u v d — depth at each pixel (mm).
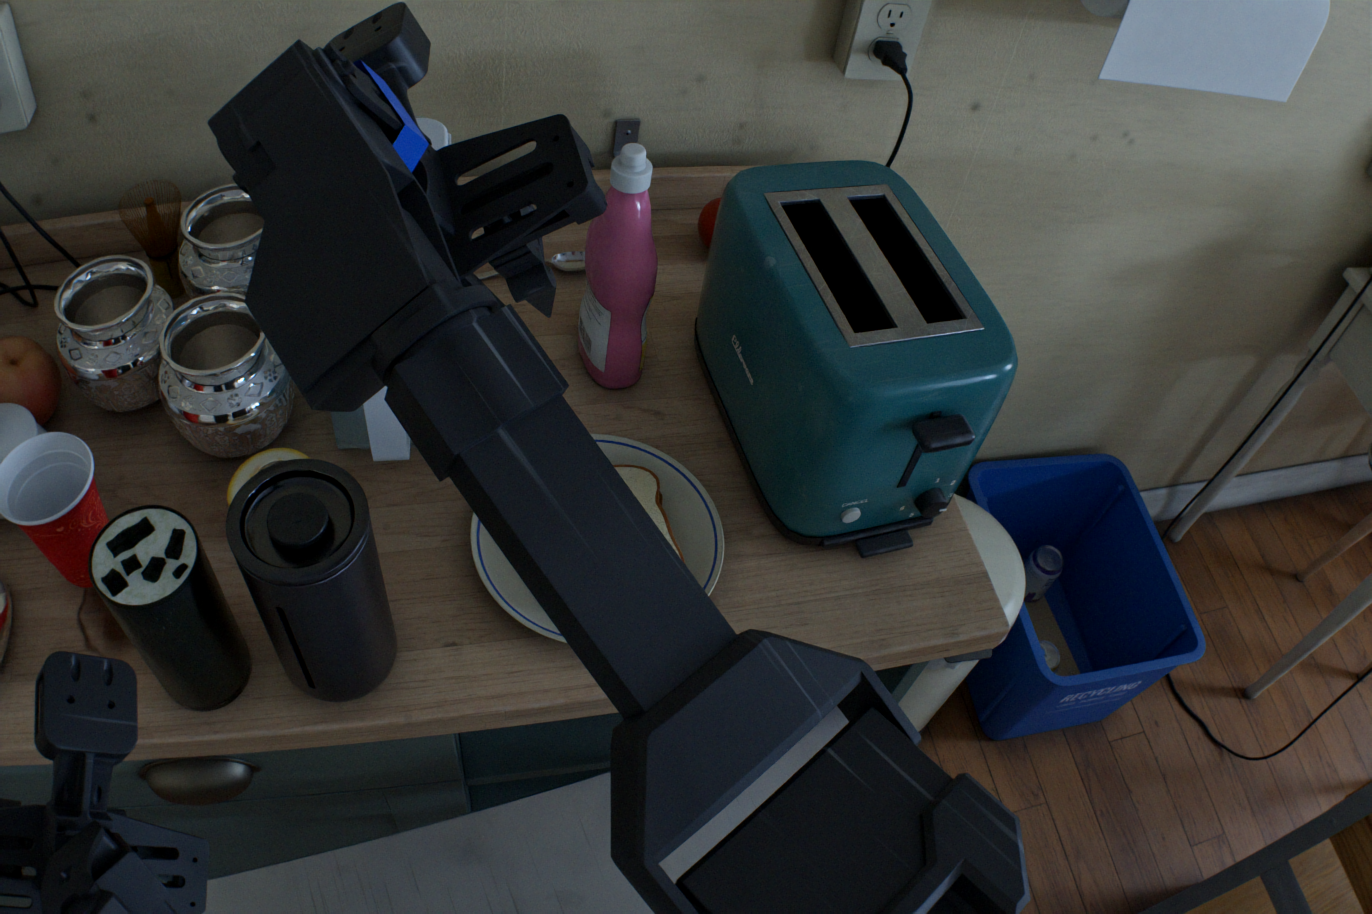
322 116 313
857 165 813
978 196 1173
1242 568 1943
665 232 1013
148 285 731
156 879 381
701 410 872
